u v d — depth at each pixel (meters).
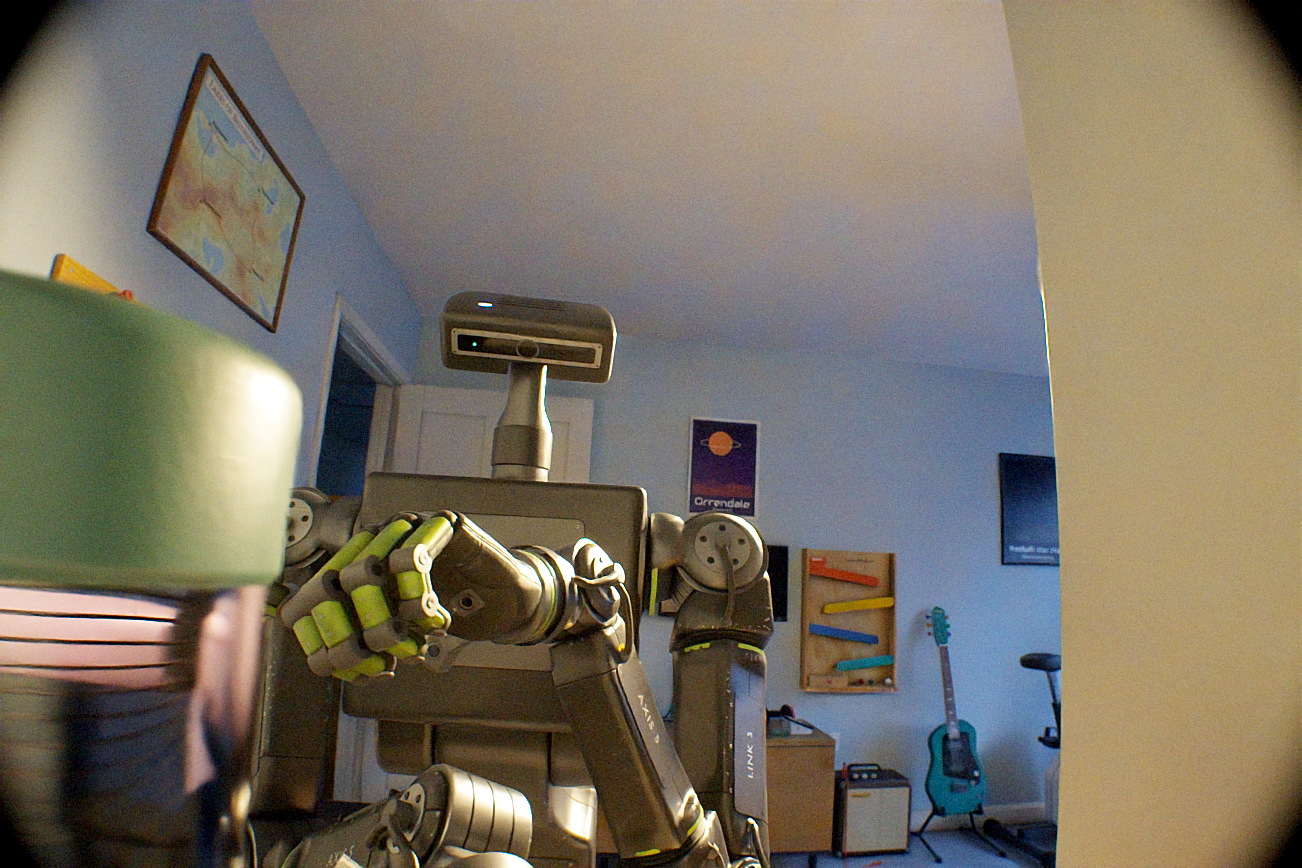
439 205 2.154
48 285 0.068
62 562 0.066
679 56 1.455
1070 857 0.528
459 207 2.163
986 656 3.238
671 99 1.603
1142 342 0.512
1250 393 0.408
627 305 2.921
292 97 1.585
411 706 0.593
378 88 1.584
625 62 1.482
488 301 0.667
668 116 1.668
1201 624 0.434
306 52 1.449
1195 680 0.433
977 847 2.807
